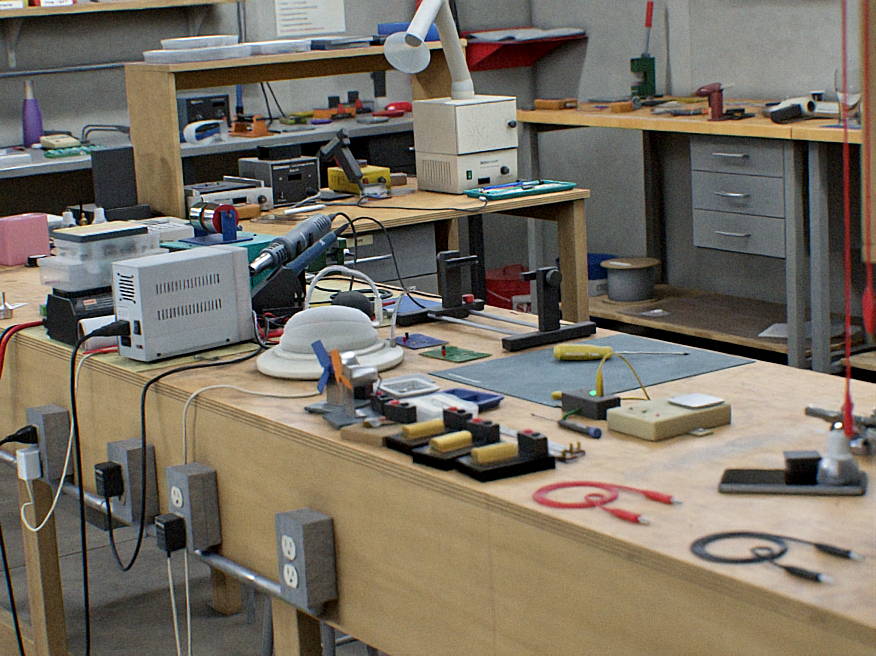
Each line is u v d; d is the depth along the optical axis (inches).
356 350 108.63
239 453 102.35
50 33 254.64
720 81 266.88
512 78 300.09
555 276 112.38
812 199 220.89
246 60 180.74
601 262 271.08
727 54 264.84
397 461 89.00
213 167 271.48
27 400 127.53
